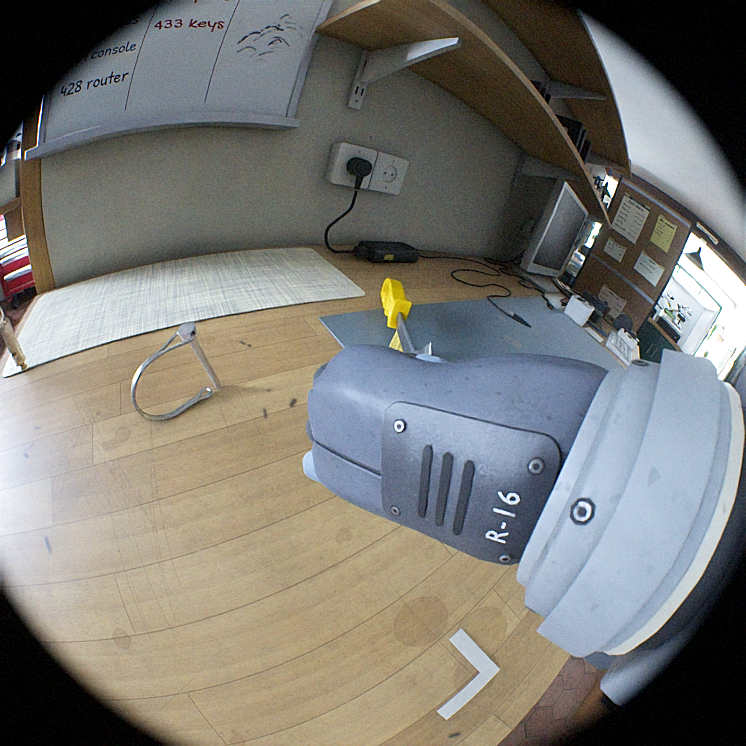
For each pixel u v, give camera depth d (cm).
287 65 23.9
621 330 84.4
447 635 11.9
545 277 113.9
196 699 5.3
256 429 20.7
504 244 94.3
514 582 15.1
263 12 13.5
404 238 67.2
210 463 17.5
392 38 20.1
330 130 38.0
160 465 15.9
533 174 64.3
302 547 15.1
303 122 34.6
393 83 34.4
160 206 31.6
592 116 46.3
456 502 5.3
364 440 7.2
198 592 10.9
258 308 32.3
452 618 12.9
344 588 13.7
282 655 9.5
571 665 45.7
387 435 6.5
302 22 17.6
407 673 9.7
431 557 16.3
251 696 6.8
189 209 35.3
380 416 6.8
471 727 5.9
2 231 56.0
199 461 17.3
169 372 22.0
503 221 84.0
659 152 77.8
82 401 16.3
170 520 13.5
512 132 48.4
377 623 12.2
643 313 118.3
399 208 59.5
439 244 75.6
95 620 6.0
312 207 48.5
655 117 47.4
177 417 19.2
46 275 23.0
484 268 78.6
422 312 41.8
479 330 42.9
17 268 86.1
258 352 27.0
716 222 73.9
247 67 21.4
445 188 61.5
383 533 17.1
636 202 96.6
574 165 46.4
